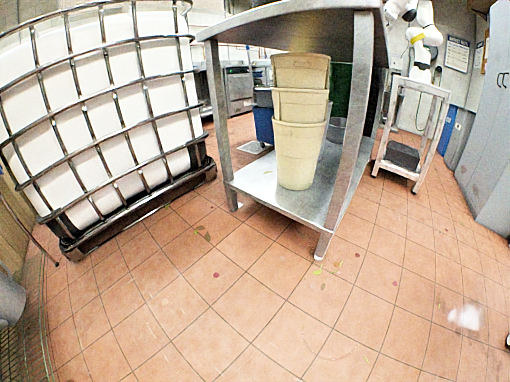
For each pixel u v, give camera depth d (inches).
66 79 15.14
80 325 15.66
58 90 14.85
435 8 32.90
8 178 24.48
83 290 21.04
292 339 17.60
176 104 33.50
